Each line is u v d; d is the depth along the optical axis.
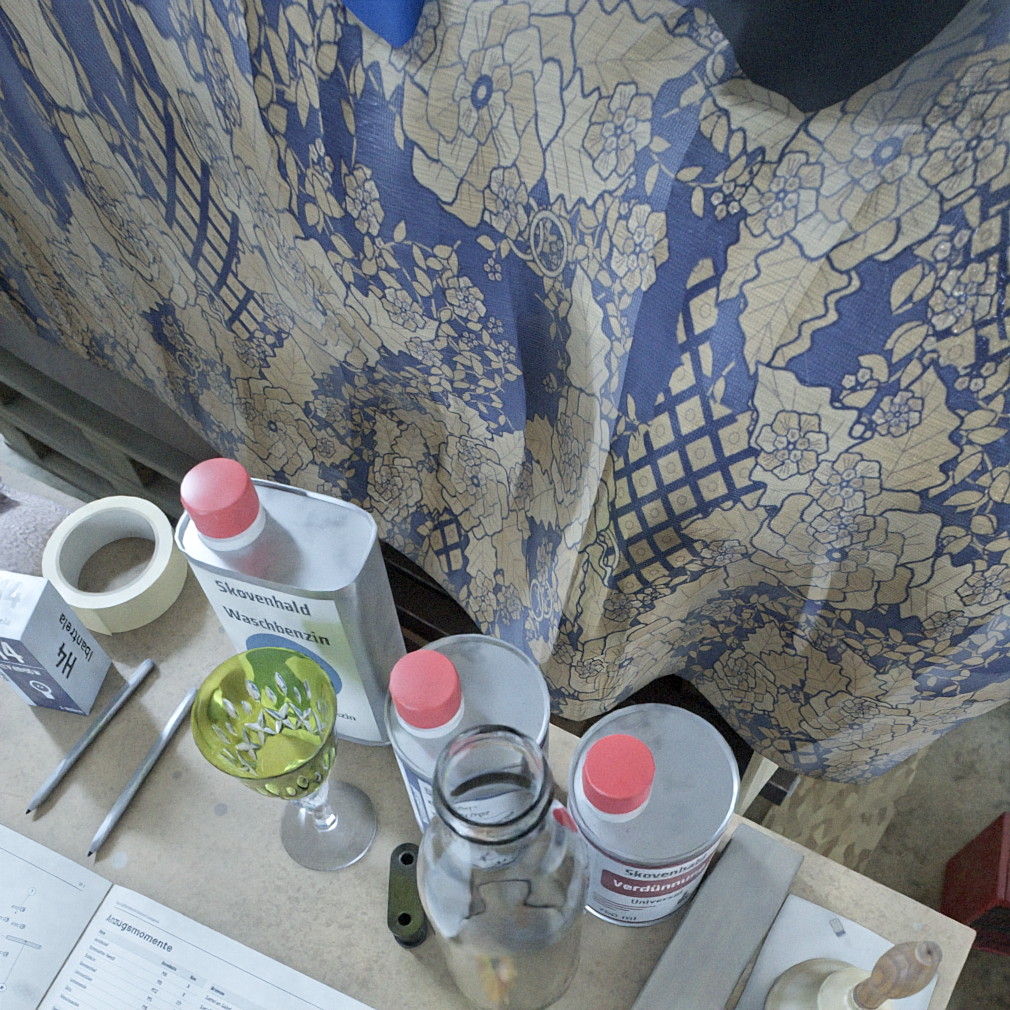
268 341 0.771
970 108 0.445
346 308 0.649
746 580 0.664
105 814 0.627
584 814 0.493
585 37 0.486
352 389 0.771
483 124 0.506
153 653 0.662
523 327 0.601
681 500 0.576
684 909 0.599
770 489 0.549
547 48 0.490
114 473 1.826
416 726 0.499
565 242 0.519
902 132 0.449
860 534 0.568
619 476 0.592
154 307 0.819
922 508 0.532
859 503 0.541
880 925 0.593
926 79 0.458
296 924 0.602
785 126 0.464
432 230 0.557
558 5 0.495
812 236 0.452
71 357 1.532
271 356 0.786
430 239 0.562
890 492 0.527
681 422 0.534
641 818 0.491
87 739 0.636
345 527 0.489
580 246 0.514
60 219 0.808
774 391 0.493
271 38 0.545
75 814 0.628
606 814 0.485
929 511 0.533
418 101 0.518
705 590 0.675
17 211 0.851
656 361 0.520
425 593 1.287
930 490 0.517
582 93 0.484
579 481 0.639
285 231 0.621
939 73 0.457
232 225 0.667
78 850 0.620
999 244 0.438
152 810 0.627
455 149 0.519
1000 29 0.457
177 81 0.602
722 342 0.489
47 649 0.585
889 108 0.457
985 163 0.439
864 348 0.461
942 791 1.766
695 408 0.522
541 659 0.770
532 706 0.513
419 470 0.812
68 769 0.633
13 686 0.628
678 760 0.501
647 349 0.519
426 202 0.544
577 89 0.485
